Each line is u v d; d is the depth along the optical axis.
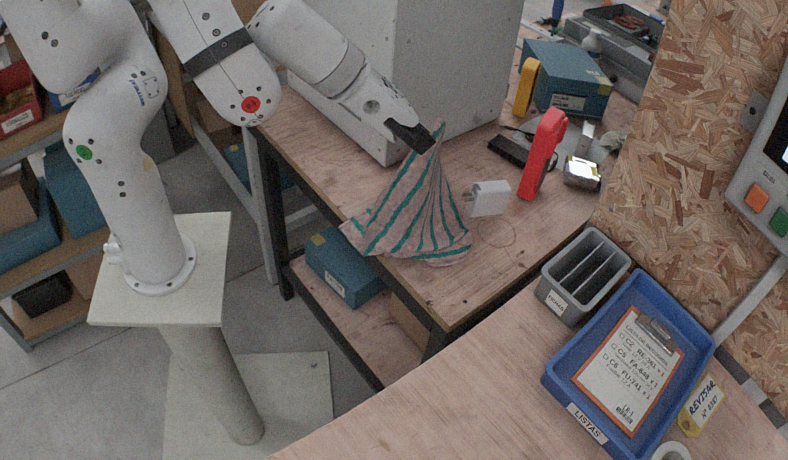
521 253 0.743
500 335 0.523
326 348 1.484
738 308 0.423
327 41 0.510
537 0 4.117
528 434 0.429
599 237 0.571
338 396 1.360
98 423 1.225
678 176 0.481
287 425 1.274
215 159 1.667
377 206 0.735
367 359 1.244
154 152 2.094
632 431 0.405
